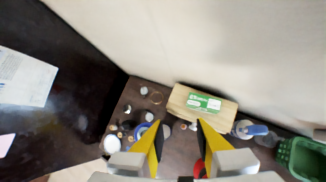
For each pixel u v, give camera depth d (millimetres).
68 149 464
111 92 638
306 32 96
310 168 351
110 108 675
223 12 124
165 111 565
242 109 446
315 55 112
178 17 164
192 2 129
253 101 326
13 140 267
